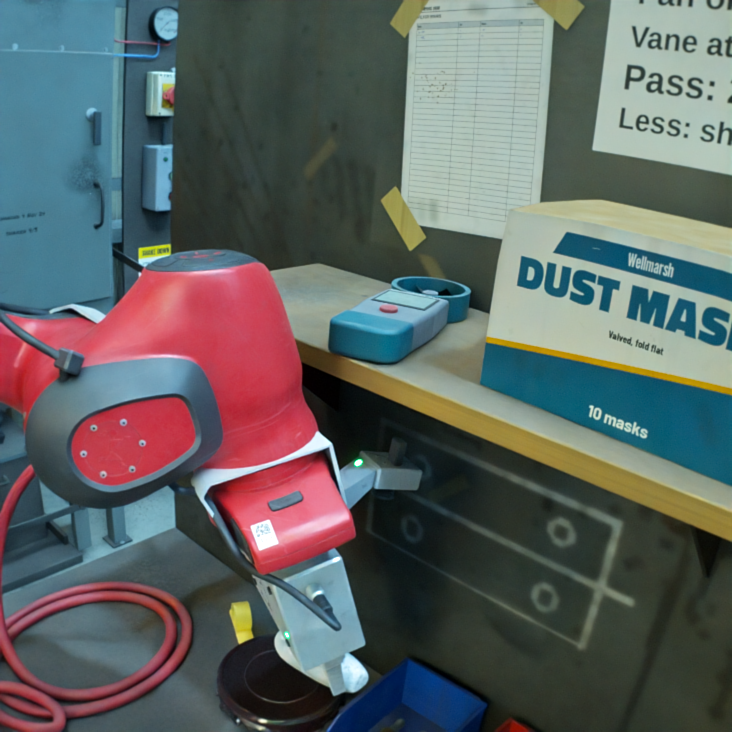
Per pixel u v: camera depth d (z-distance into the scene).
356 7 0.667
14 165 1.792
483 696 0.755
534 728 0.713
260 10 0.755
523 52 0.564
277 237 0.815
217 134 0.848
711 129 0.476
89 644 0.851
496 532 0.696
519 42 0.564
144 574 0.998
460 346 0.549
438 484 0.734
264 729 0.744
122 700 0.760
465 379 0.485
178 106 0.889
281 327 0.437
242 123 0.814
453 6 0.596
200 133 0.870
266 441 0.442
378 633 0.847
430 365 0.505
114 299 3.278
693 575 0.563
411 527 0.773
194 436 0.407
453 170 0.637
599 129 0.534
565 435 0.413
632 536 0.596
